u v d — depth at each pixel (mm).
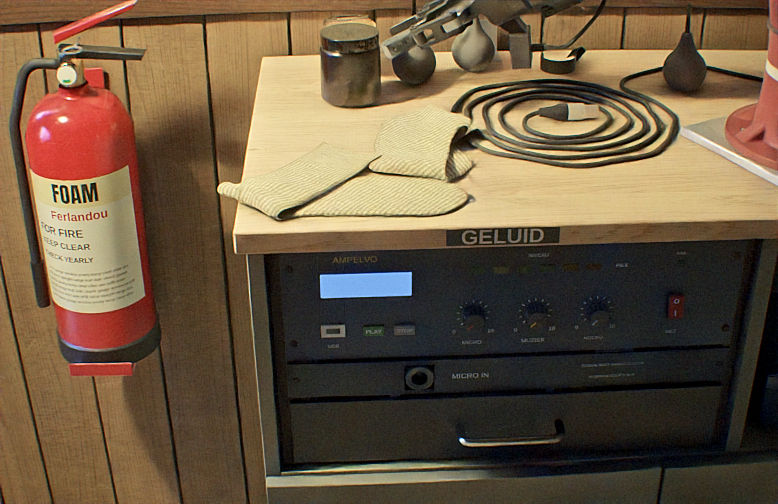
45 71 1530
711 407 1241
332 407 1216
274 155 1222
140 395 1792
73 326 1528
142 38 1505
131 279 1514
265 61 1493
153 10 1476
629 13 1516
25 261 1664
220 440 1842
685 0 1499
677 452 1265
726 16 1523
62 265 1481
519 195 1130
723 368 1215
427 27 1244
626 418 1242
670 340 1193
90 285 1488
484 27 1502
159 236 1654
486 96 1358
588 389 1226
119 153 1431
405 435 1239
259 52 1523
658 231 1086
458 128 1226
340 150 1220
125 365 1541
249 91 1550
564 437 1251
